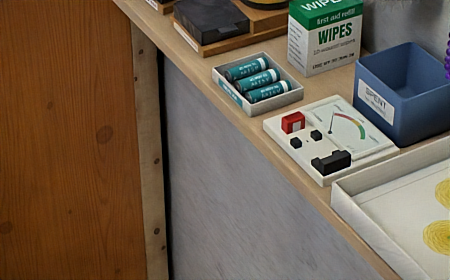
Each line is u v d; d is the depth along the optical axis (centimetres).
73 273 197.5
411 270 97.0
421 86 119.1
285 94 118.5
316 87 122.2
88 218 192.3
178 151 190.1
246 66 122.2
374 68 117.4
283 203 160.3
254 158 164.2
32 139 177.2
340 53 124.1
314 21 119.6
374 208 105.3
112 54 176.4
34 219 186.3
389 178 108.7
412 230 102.8
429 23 115.9
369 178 107.1
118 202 193.9
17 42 166.2
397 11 120.4
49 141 179.2
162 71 185.3
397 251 98.1
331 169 108.2
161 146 192.0
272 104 118.3
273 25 129.0
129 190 193.7
